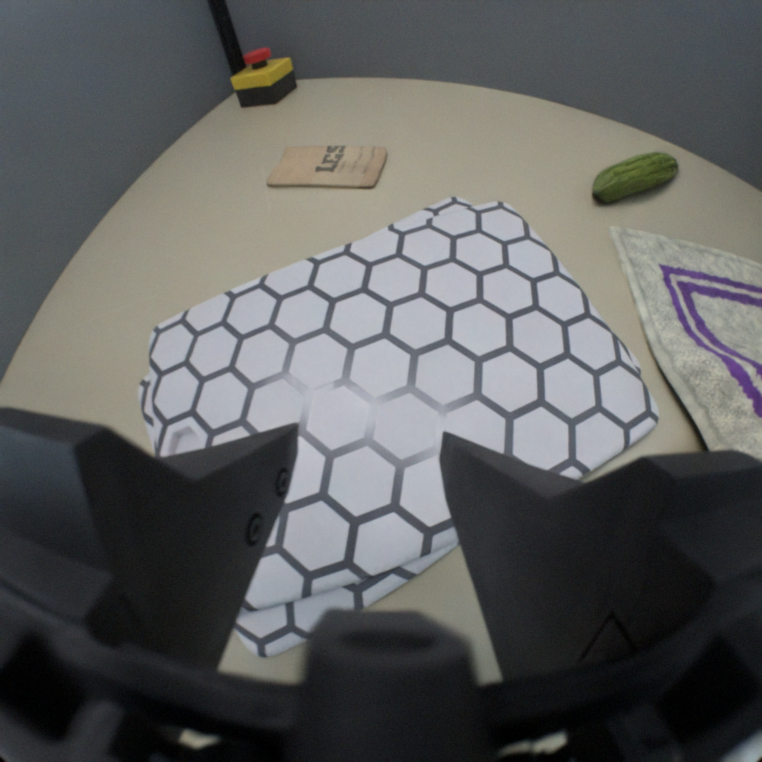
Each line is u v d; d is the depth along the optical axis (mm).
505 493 65
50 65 164
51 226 263
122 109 282
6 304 235
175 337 218
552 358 190
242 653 149
